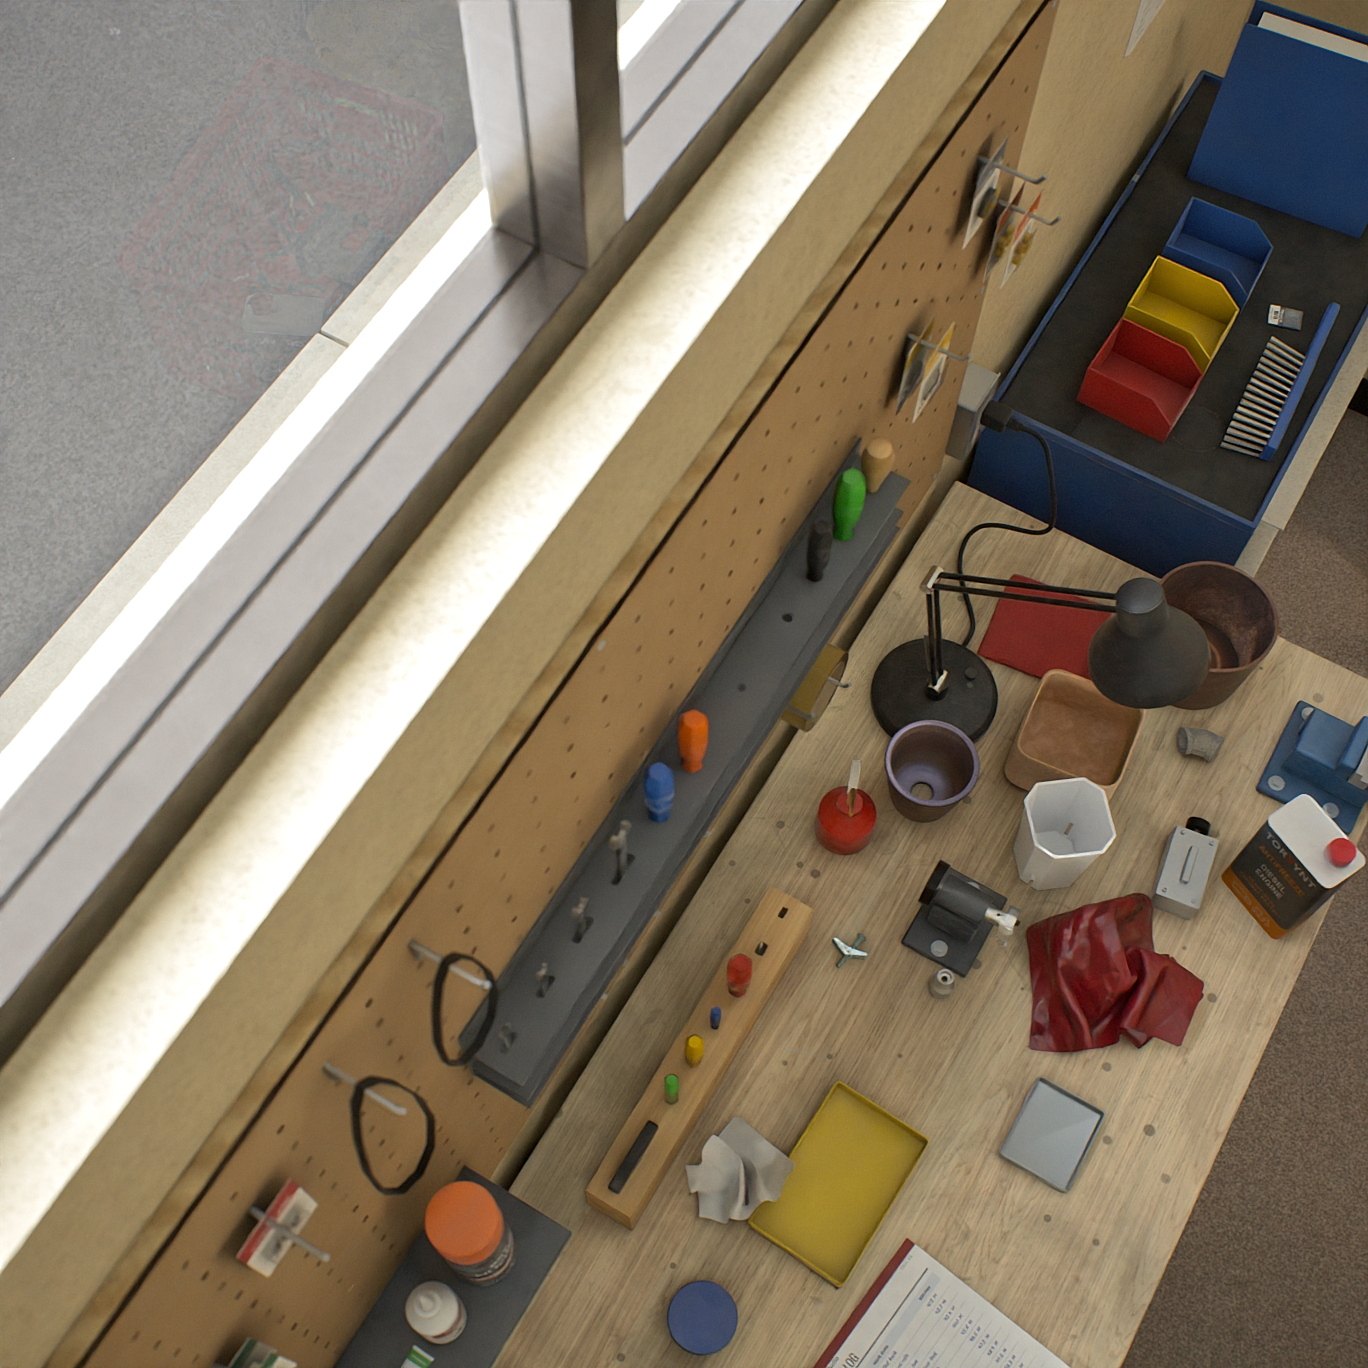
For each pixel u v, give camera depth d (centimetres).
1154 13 217.5
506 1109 176.2
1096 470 237.6
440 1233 148.5
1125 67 218.1
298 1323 142.8
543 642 121.1
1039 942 211.0
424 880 117.4
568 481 113.2
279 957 105.0
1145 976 203.8
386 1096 133.3
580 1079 206.0
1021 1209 199.5
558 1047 152.8
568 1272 196.1
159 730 99.4
